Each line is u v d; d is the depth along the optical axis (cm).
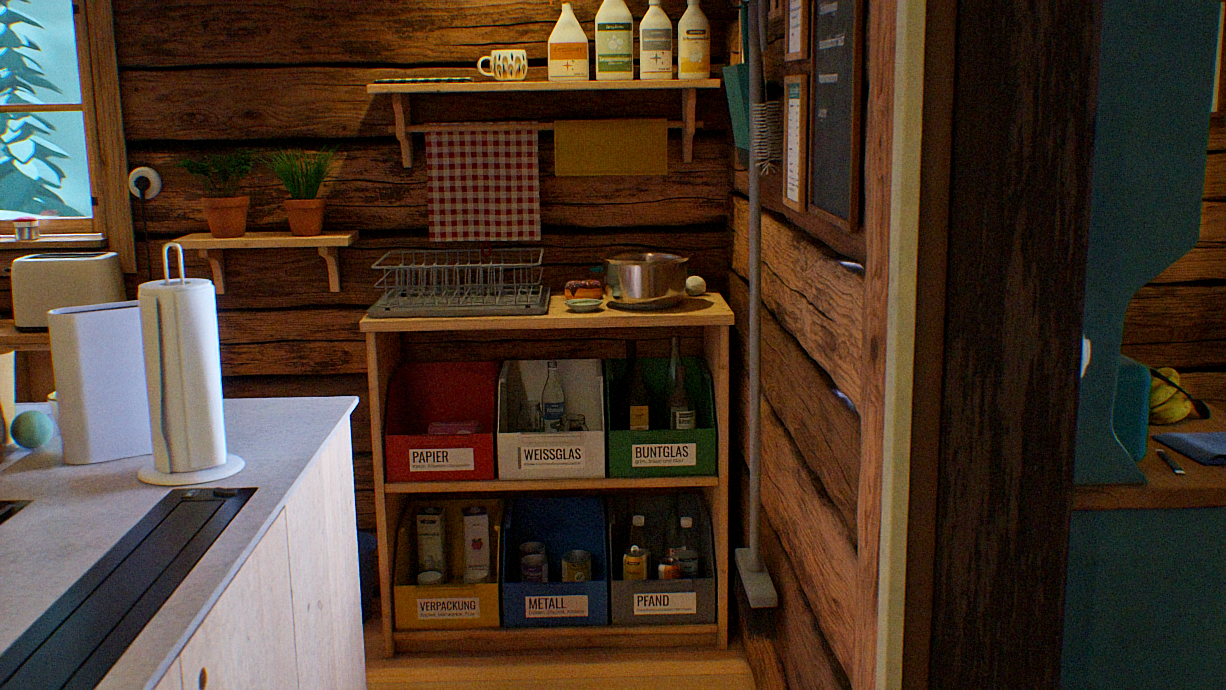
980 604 157.6
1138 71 155.9
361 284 340.0
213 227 321.3
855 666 181.6
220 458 171.9
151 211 335.0
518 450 310.0
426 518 340.0
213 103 328.5
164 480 168.4
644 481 311.5
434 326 300.1
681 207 338.5
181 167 317.7
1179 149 158.1
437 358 344.8
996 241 147.8
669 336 345.3
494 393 317.7
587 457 310.9
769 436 268.6
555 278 341.3
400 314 302.2
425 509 344.2
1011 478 154.1
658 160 322.5
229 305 340.2
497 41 327.8
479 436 309.1
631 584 318.3
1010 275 148.7
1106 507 166.3
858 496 177.4
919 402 152.9
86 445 178.1
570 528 352.2
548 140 337.2
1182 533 169.0
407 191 335.7
